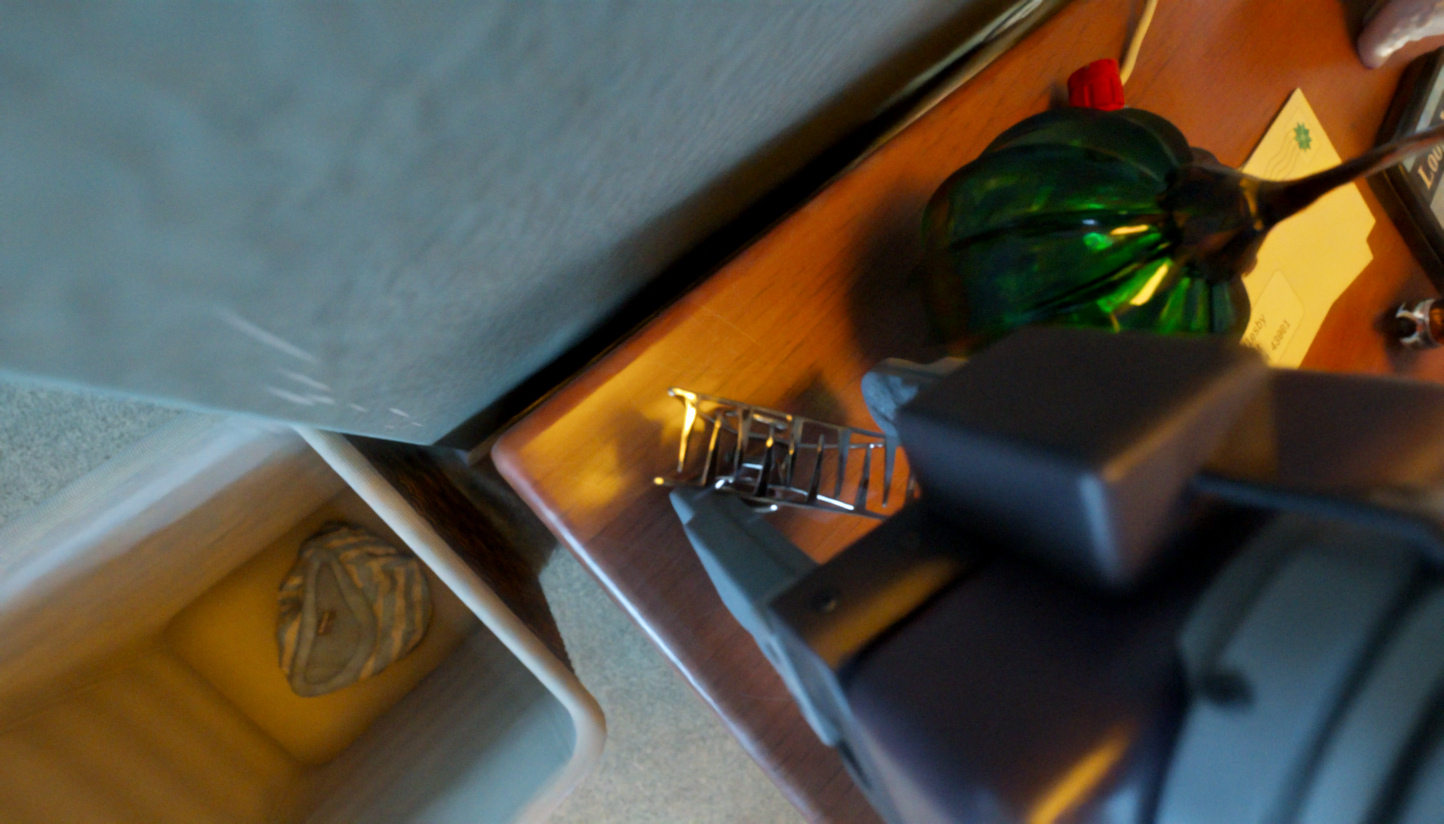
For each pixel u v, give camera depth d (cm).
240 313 7.7
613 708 94.4
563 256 17.2
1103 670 6.4
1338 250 35.1
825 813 21.2
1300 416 8.3
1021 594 7.7
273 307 8.1
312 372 11.4
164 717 65.9
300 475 58.4
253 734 75.3
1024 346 9.1
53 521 30.7
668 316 20.5
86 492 31.1
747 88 14.9
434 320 14.0
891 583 8.9
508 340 23.5
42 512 30.4
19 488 71.4
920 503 10.3
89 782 53.8
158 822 56.4
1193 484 6.8
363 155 6.5
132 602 55.0
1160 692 6.1
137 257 5.5
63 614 43.9
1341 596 5.4
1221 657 5.8
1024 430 7.2
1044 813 5.7
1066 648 6.8
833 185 23.5
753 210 50.0
